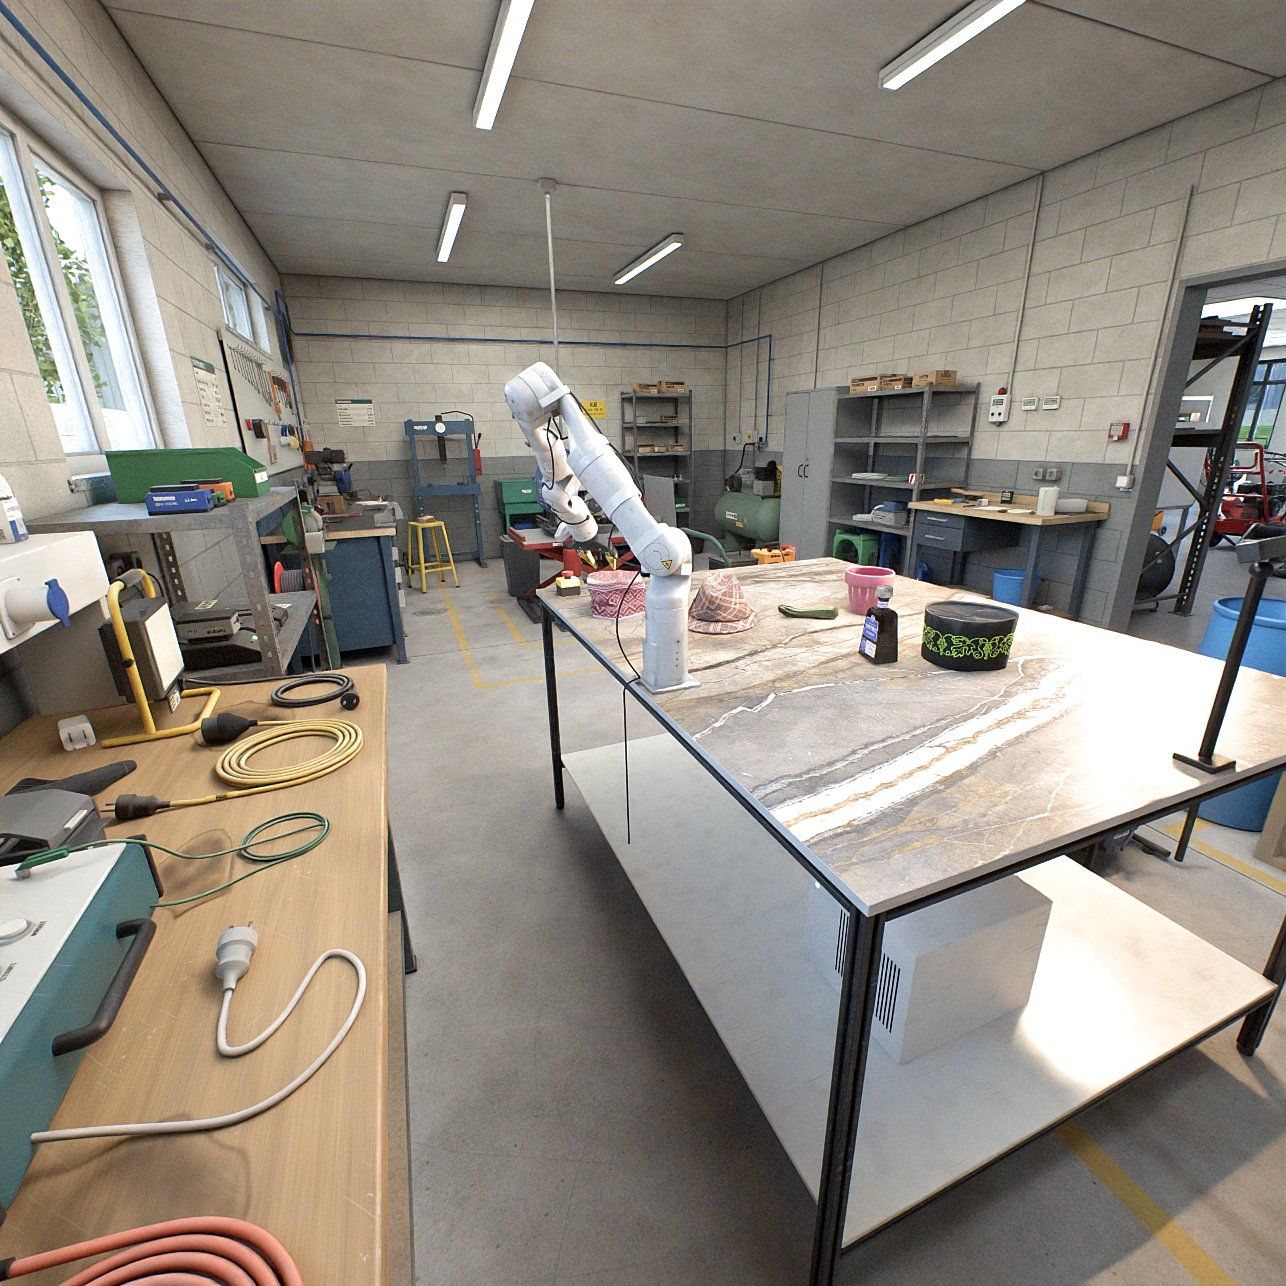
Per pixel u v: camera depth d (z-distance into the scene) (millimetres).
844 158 3787
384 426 6855
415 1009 1652
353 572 3968
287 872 817
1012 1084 1205
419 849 2295
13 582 974
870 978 794
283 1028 600
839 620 1819
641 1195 1238
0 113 1721
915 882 765
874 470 5849
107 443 2099
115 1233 445
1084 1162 1276
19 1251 436
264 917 740
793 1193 1236
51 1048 519
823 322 6231
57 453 1573
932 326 5024
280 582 2609
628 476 1260
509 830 2396
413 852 2279
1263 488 6748
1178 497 5757
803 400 6023
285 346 5528
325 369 6502
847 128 3407
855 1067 851
